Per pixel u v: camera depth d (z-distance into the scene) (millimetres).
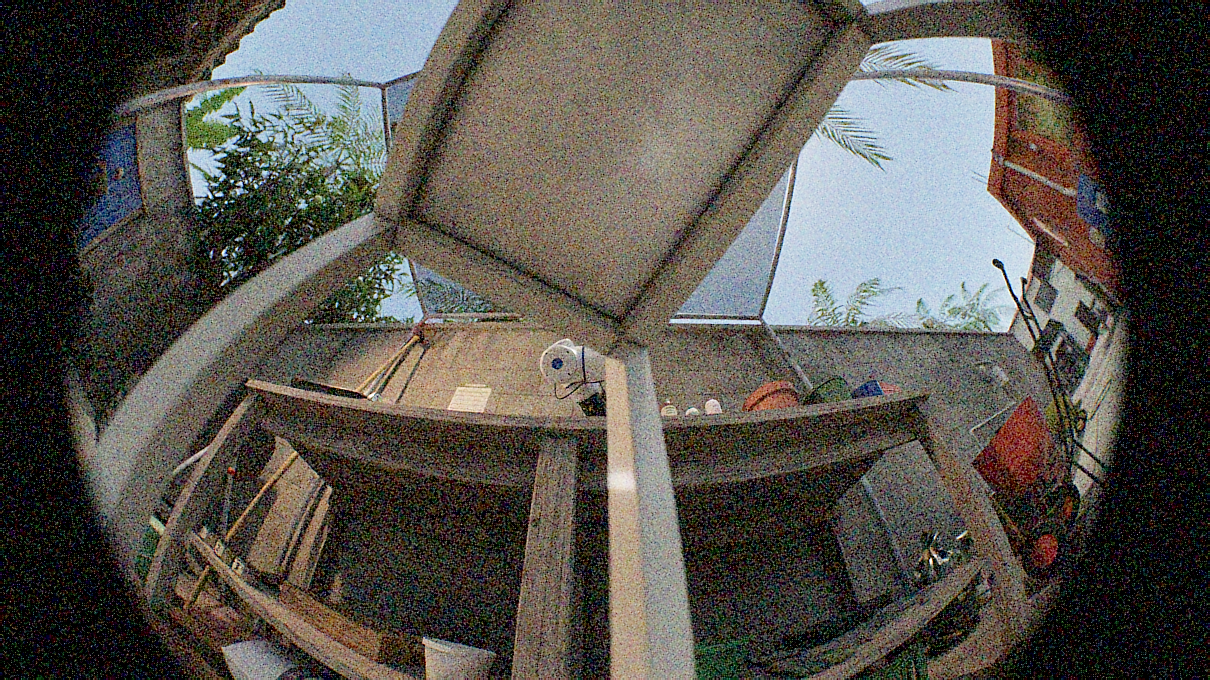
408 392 1565
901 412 575
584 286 300
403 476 719
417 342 1884
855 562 656
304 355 1800
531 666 229
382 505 887
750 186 211
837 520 822
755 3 135
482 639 622
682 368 1768
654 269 288
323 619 274
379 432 595
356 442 575
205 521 498
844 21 115
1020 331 5370
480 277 261
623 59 181
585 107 205
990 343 1869
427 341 1945
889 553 678
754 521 878
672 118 208
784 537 891
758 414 560
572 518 424
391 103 1294
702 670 294
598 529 866
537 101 201
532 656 242
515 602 751
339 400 564
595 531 873
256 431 806
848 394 652
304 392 570
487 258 273
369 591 664
